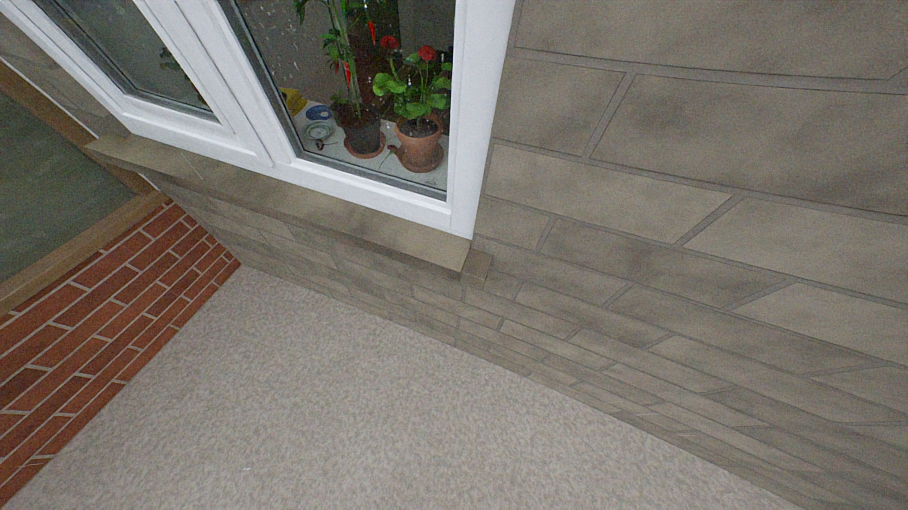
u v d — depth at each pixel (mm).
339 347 1490
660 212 498
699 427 1063
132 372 1427
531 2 355
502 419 1320
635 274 626
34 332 1113
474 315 1097
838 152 372
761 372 719
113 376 1367
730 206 454
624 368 958
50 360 1175
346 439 1286
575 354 1019
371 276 1187
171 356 1488
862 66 319
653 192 476
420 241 783
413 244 779
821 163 383
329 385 1398
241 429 1317
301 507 1182
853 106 341
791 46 320
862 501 990
